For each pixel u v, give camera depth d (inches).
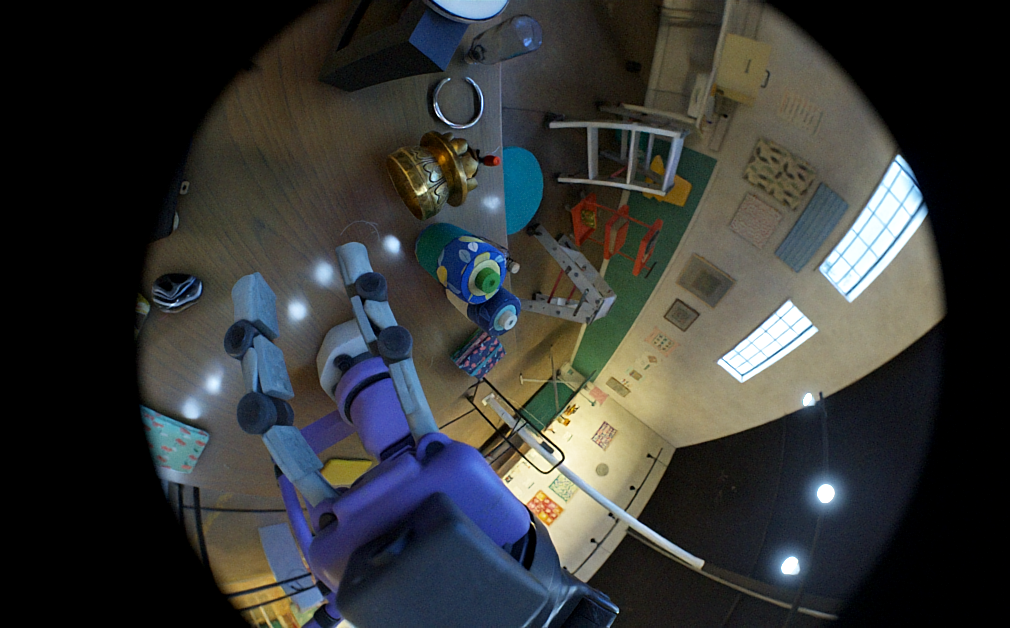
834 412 35.31
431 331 13.58
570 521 140.41
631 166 34.98
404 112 4.11
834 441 29.02
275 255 3.53
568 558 118.92
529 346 109.67
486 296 8.95
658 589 55.89
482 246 7.27
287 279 4.38
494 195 10.57
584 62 22.26
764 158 29.40
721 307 79.61
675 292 95.81
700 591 37.14
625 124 25.99
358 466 12.70
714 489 89.62
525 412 176.08
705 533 67.39
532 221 53.38
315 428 5.97
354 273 2.15
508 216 24.61
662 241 83.99
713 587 34.13
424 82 3.56
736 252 60.23
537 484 160.44
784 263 45.21
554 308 57.47
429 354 14.70
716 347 93.09
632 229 91.34
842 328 30.99
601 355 180.07
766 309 60.80
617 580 84.87
